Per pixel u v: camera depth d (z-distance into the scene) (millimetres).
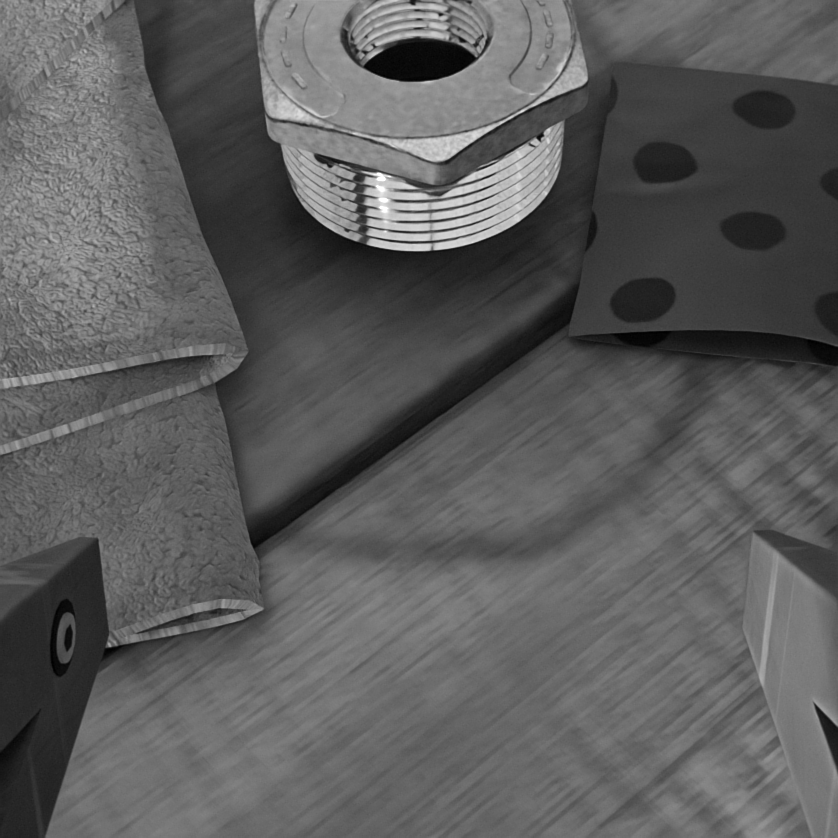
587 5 287
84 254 242
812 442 234
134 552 220
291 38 248
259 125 273
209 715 214
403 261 255
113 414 233
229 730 212
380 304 251
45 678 130
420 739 211
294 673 217
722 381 240
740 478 231
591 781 207
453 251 255
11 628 122
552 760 208
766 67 277
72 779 209
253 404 241
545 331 254
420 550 226
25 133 258
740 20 283
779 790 205
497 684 215
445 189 246
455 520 229
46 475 229
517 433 237
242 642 220
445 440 236
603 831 203
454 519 229
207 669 217
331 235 258
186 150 271
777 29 282
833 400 238
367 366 244
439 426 238
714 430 236
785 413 237
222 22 288
